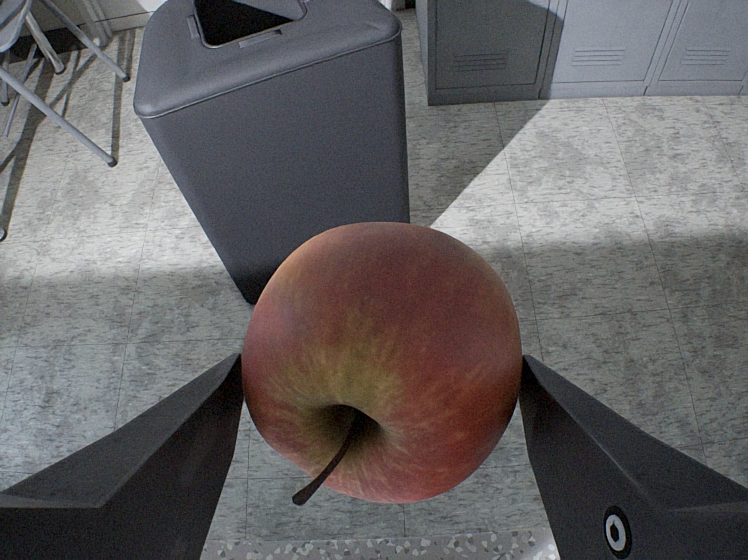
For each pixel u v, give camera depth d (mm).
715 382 1123
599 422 93
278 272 116
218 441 108
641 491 73
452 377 99
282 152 923
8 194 1528
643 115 1489
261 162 924
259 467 1118
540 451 109
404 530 1041
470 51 1376
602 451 84
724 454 1049
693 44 1342
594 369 1164
